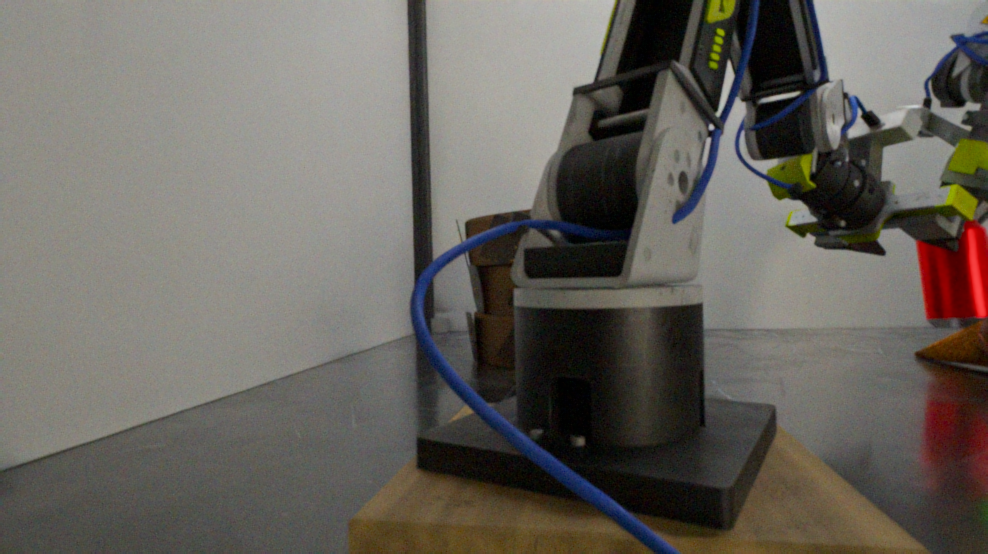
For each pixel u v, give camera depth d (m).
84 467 0.338
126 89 0.429
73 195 0.384
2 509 0.277
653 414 0.249
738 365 0.637
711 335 0.933
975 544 0.219
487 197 1.093
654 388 0.249
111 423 0.409
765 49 0.523
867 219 0.591
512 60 1.081
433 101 1.109
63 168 0.377
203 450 0.366
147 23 0.451
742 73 0.331
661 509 0.209
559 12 1.065
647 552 0.196
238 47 0.566
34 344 0.355
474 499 0.232
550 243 0.310
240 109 0.567
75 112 0.387
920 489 0.273
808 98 0.535
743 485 0.219
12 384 0.341
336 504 0.273
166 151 0.468
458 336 1.016
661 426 0.250
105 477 0.319
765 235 1.007
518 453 0.242
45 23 0.367
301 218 0.679
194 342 0.495
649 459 0.230
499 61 1.086
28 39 0.356
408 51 1.086
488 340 0.690
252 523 0.254
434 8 1.106
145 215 0.445
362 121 0.865
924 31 0.959
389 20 0.990
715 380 0.554
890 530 0.195
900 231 0.969
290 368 0.648
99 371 0.400
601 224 0.293
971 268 0.634
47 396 0.362
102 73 0.409
